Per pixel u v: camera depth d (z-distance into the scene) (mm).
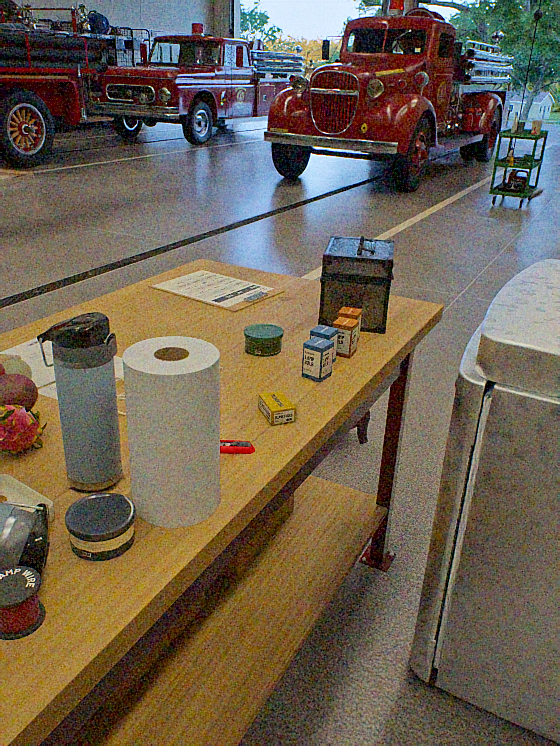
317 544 1834
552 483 1294
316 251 5631
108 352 871
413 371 3452
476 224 6890
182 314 1638
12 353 1383
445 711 1621
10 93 8695
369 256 1519
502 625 1474
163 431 822
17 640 706
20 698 643
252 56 13621
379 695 1655
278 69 14518
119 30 14549
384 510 1987
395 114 7753
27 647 698
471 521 1417
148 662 1429
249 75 13439
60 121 14238
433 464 2640
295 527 1898
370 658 1758
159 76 11474
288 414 1149
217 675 1429
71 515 833
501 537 1395
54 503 925
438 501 1473
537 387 1255
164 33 16478
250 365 1376
